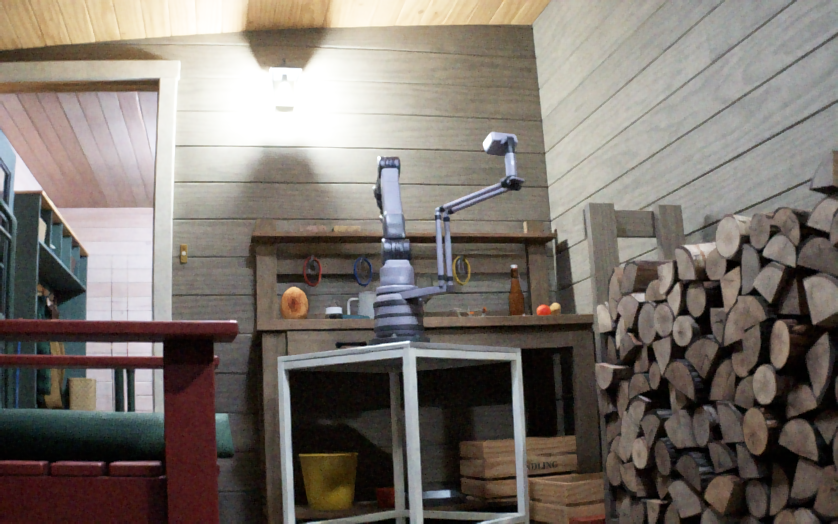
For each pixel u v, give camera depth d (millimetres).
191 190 3705
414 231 3893
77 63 3659
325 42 3978
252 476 3528
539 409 3785
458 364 3003
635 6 3137
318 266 3713
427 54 4080
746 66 2437
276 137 3836
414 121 3997
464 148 4025
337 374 3692
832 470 1480
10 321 1009
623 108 3275
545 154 4129
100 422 1188
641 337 2258
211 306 3629
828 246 1526
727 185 2569
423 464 3697
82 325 1034
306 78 3924
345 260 3744
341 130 3910
